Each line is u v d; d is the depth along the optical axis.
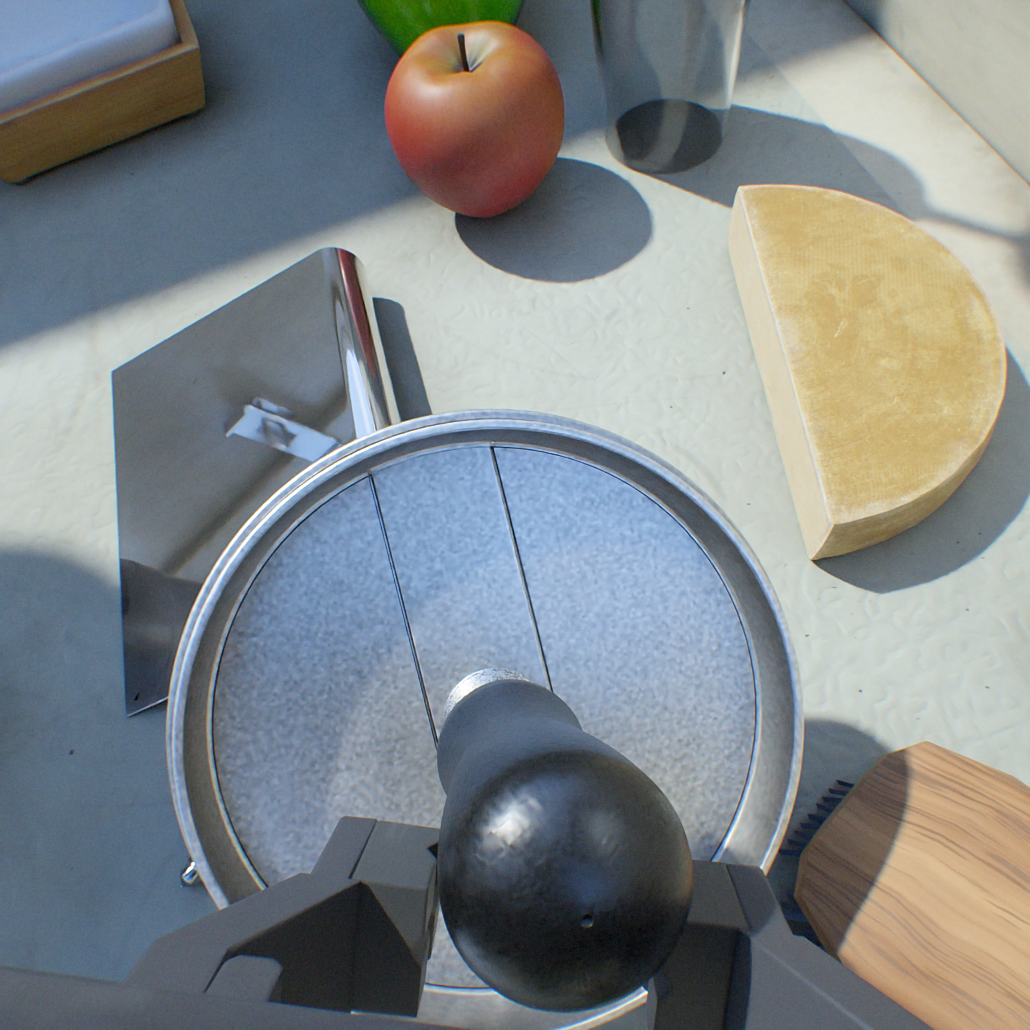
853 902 0.178
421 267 0.337
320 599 0.163
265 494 0.275
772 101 0.352
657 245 0.324
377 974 0.099
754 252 0.279
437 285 0.331
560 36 0.392
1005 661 0.235
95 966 0.232
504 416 0.159
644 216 0.332
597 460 0.167
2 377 0.342
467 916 0.084
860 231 0.276
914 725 0.231
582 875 0.081
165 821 0.248
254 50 0.422
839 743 0.231
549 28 0.396
